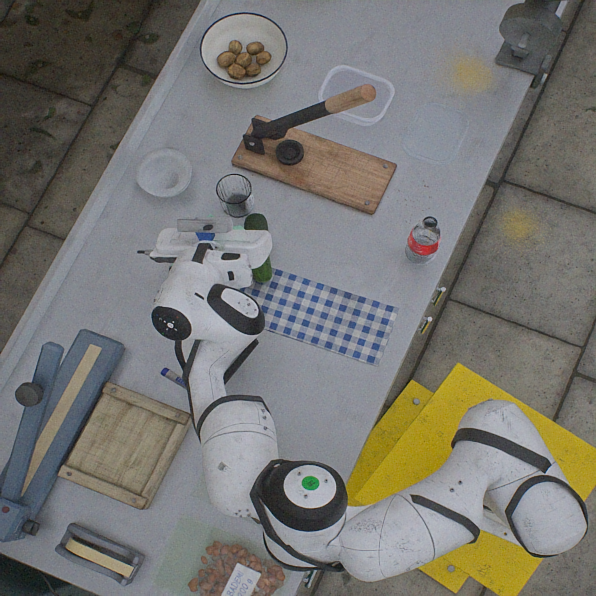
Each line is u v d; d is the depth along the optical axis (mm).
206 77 1838
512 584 1611
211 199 1773
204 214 1766
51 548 1616
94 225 1765
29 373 1696
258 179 1781
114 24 2858
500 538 1631
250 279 1532
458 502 1235
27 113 2789
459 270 2634
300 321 1706
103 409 1630
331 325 1702
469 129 1797
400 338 1696
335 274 1729
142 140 1807
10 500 1551
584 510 1299
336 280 1726
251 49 1815
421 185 1770
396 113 1809
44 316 1722
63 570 1606
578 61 2790
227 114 1817
